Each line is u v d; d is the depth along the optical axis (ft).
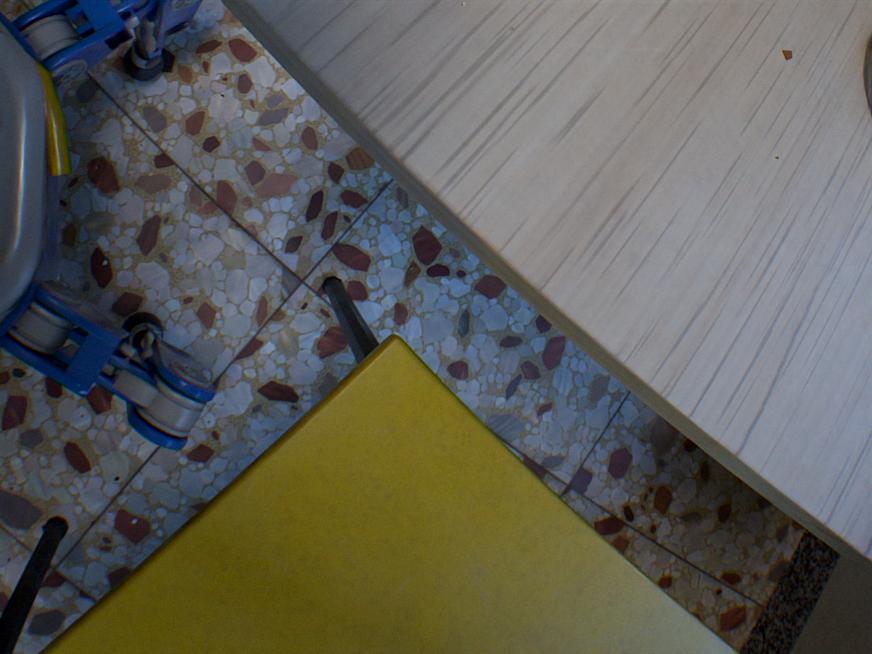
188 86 2.551
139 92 2.456
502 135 0.576
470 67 0.581
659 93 0.657
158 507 2.026
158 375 1.617
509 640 1.179
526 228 0.560
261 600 1.019
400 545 1.163
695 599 2.775
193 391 1.600
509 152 0.574
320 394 2.426
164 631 0.924
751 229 0.658
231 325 2.362
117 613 0.900
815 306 0.665
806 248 0.681
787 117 0.719
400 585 1.135
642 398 0.622
